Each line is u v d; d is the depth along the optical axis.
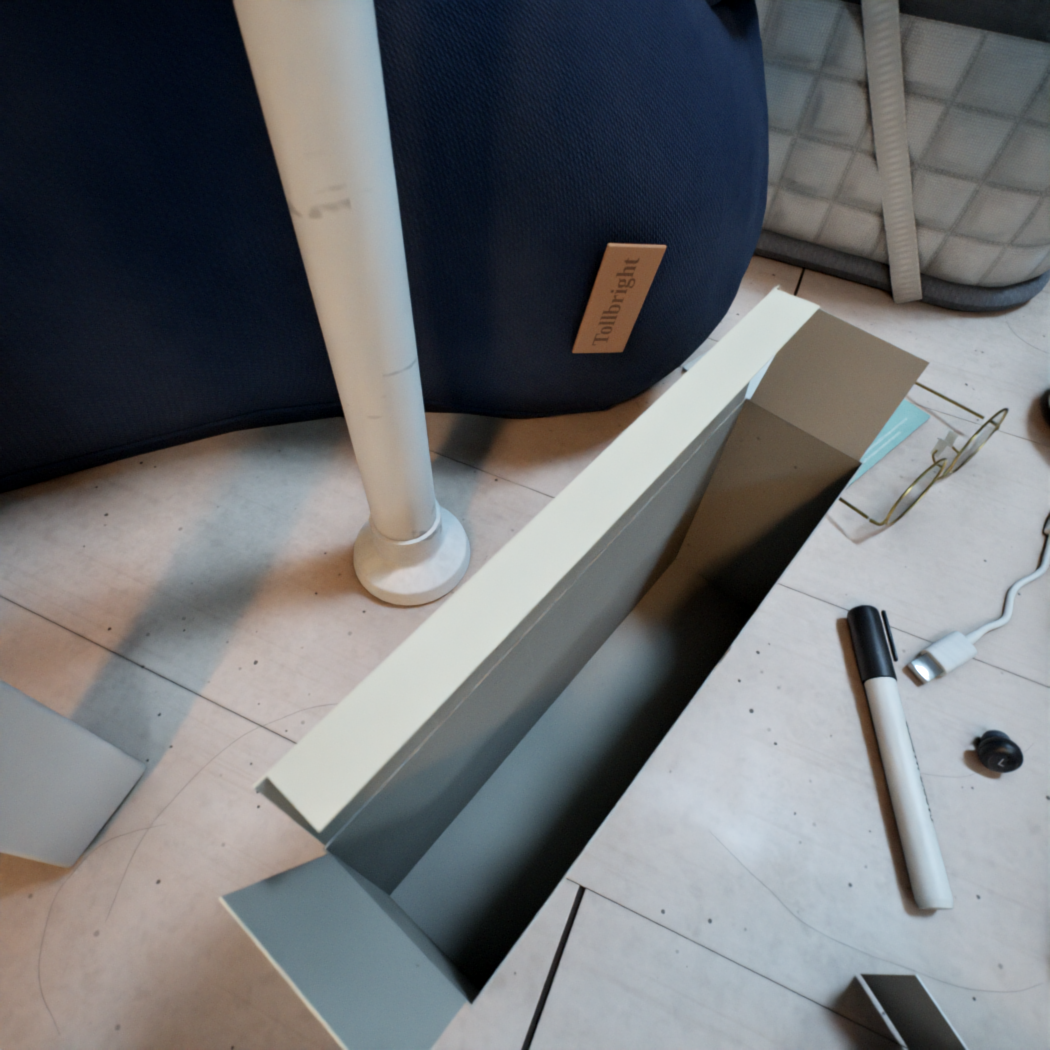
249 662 0.324
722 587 0.358
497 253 0.297
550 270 0.301
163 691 0.314
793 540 0.299
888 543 0.383
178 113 0.250
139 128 0.249
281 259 0.302
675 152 0.269
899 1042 0.252
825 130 0.449
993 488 0.411
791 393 0.255
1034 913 0.279
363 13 0.152
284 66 0.153
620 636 0.341
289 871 0.149
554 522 0.165
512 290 0.312
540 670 0.251
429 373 0.369
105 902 0.265
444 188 0.279
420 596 0.339
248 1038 0.244
